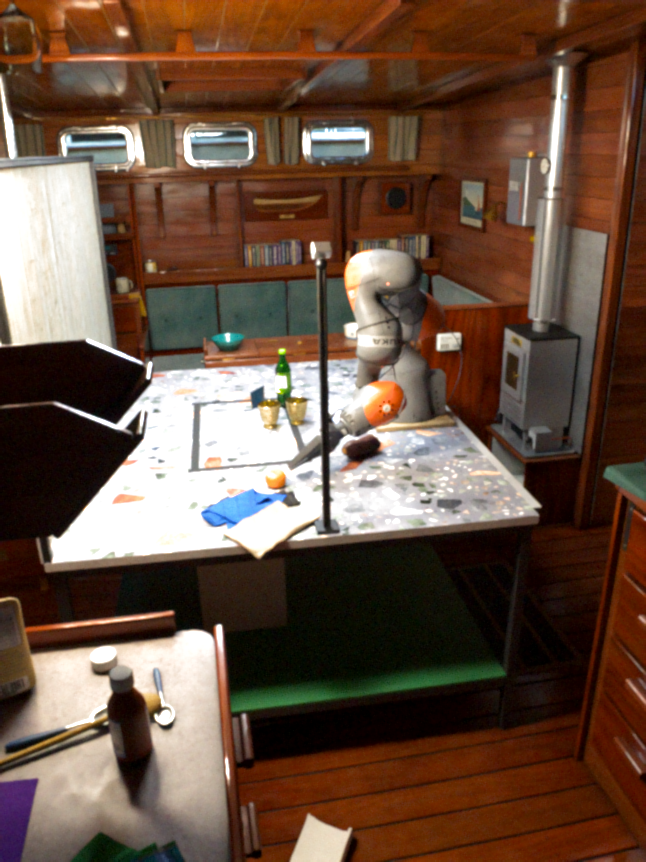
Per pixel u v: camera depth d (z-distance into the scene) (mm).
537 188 3312
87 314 2575
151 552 1765
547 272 3120
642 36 2477
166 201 4636
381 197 4786
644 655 1690
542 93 3316
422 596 2496
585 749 2054
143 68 2666
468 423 3650
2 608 1061
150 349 4706
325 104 4420
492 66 3083
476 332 3472
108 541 1818
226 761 933
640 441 3236
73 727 1030
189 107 4289
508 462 3721
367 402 2107
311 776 2049
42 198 1986
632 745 1767
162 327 4692
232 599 2286
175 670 1154
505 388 3394
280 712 2026
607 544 3211
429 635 2294
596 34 2285
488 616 2736
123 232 4528
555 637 2606
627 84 2648
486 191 4043
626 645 1768
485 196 4052
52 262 2063
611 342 3004
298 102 4291
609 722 1872
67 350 1014
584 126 2993
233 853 805
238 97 3945
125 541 1817
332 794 1989
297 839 1857
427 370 2513
